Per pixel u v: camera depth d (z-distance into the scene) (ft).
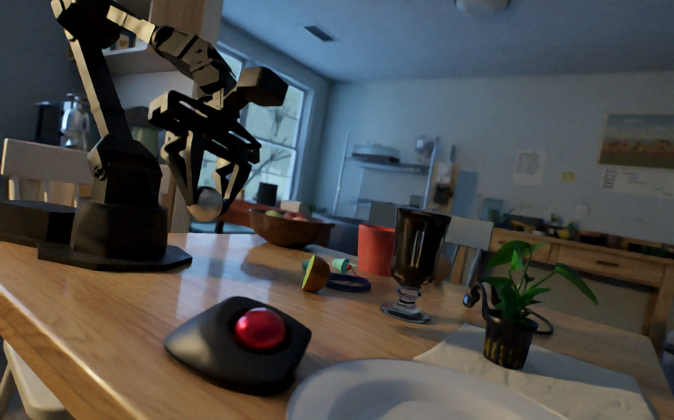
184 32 1.770
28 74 7.285
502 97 10.847
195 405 0.838
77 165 3.452
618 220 9.195
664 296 7.282
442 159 11.743
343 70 12.754
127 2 6.499
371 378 0.998
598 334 2.075
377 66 11.821
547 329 1.996
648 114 8.969
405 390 1.006
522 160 10.461
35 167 3.186
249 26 10.432
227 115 1.568
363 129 13.417
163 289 1.578
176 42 1.800
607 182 9.354
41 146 3.198
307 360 1.153
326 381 0.928
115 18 1.980
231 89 1.638
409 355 1.328
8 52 7.005
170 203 6.491
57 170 3.332
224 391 0.912
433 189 10.418
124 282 1.582
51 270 1.574
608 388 1.332
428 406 0.979
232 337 1.001
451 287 2.687
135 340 1.091
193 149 1.412
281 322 1.050
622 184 9.185
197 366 0.950
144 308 1.340
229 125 1.615
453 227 4.005
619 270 7.692
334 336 1.384
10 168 3.029
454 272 9.561
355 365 1.039
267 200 6.162
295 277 2.185
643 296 8.855
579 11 7.093
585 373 1.442
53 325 1.096
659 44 7.757
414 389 1.015
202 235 3.066
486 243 3.748
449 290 2.570
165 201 6.413
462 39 9.030
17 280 1.397
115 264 1.711
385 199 12.781
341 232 8.637
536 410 0.963
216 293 1.646
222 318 1.051
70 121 5.969
